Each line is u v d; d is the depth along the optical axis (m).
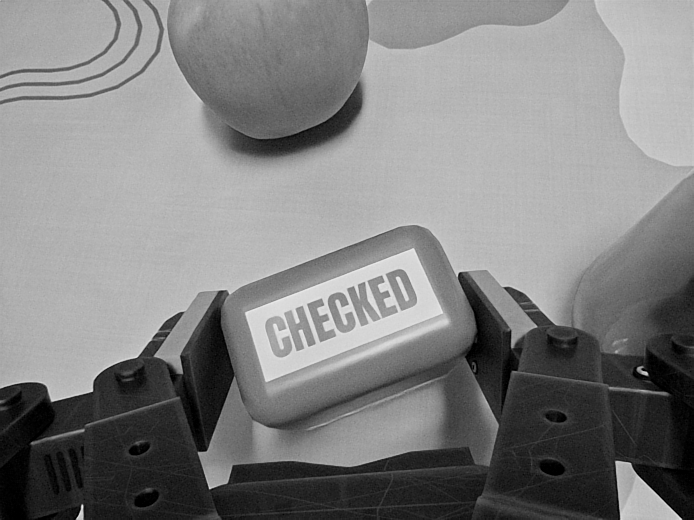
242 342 0.109
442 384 0.167
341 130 0.206
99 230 0.200
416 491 0.057
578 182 0.188
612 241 0.179
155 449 0.059
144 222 0.200
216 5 0.147
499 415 0.101
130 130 0.217
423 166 0.197
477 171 0.194
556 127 0.197
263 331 0.108
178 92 0.222
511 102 0.203
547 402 0.062
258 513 0.056
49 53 0.238
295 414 0.106
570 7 0.218
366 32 0.170
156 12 0.240
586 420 0.058
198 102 0.218
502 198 0.189
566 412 0.059
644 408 0.080
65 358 0.183
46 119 0.223
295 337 0.107
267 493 0.059
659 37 0.208
